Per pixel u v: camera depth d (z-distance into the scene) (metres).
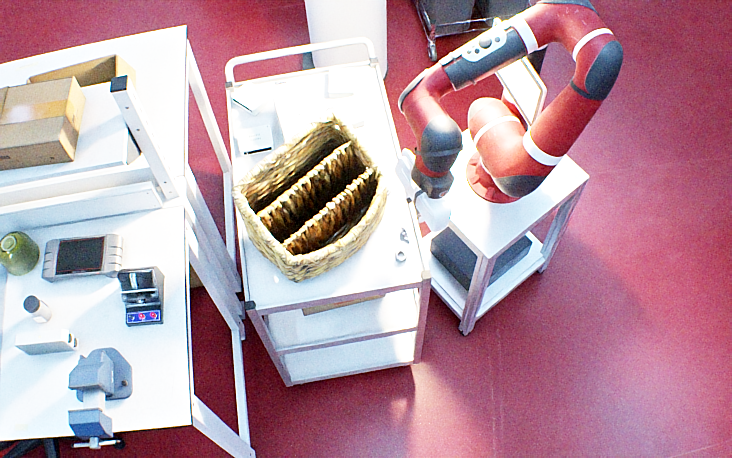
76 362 1.604
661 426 2.357
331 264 1.723
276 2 3.404
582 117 1.446
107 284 1.701
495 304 2.490
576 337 2.534
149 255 1.737
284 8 3.380
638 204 2.793
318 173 1.682
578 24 1.366
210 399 2.465
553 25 1.407
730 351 2.475
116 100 1.431
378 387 2.473
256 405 2.452
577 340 2.528
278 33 3.297
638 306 2.581
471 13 3.028
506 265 2.426
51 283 1.706
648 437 2.341
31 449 2.288
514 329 2.558
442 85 1.478
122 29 3.369
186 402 1.555
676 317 2.553
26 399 1.560
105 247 1.709
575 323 2.560
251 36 3.295
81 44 3.337
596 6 3.348
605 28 1.356
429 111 1.443
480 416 2.410
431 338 2.554
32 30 3.418
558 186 2.036
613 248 2.702
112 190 1.714
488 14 3.062
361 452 2.364
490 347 2.529
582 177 2.049
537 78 1.521
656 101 3.050
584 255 2.691
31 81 1.881
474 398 2.441
